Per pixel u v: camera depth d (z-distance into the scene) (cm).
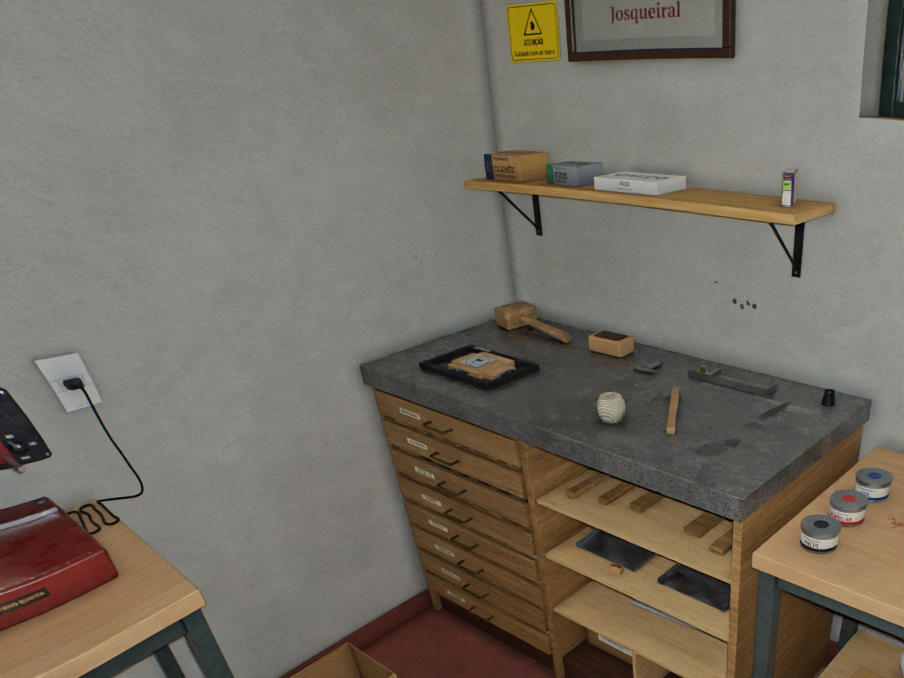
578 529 212.9
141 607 128.2
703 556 170.9
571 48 183.7
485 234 229.3
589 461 167.9
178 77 150.1
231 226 167.3
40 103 139.4
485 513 209.8
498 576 222.5
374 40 176.7
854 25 144.2
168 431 173.5
